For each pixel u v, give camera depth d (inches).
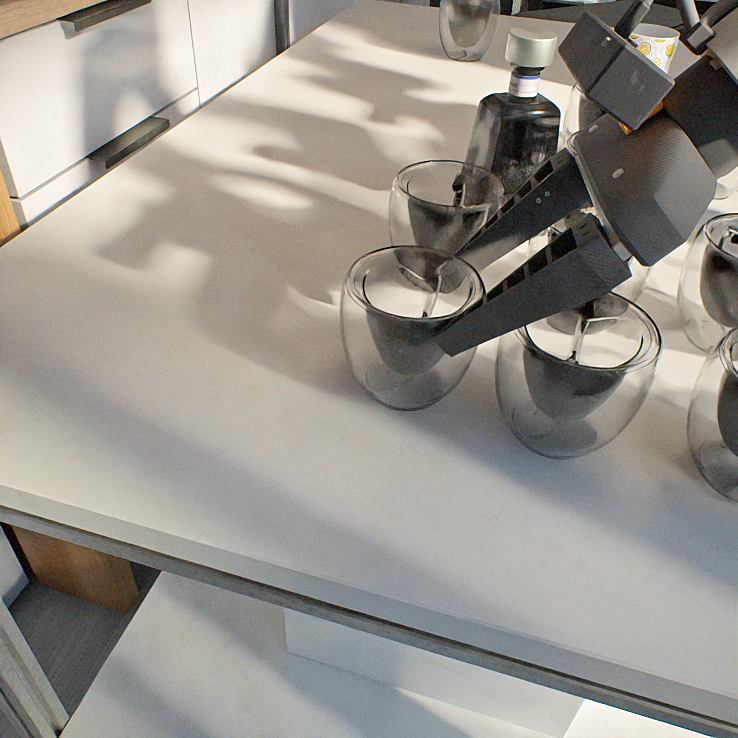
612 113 12.04
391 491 16.26
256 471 16.56
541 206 17.35
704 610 14.18
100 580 43.91
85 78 30.57
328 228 25.97
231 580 16.47
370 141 32.68
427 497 16.16
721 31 12.96
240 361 19.71
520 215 17.55
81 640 44.32
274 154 31.04
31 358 19.43
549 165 17.81
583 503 16.22
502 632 13.74
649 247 12.70
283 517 15.54
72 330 20.49
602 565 14.92
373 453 17.17
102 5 30.02
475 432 17.90
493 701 31.79
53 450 16.80
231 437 17.39
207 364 19.55
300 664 34.44
